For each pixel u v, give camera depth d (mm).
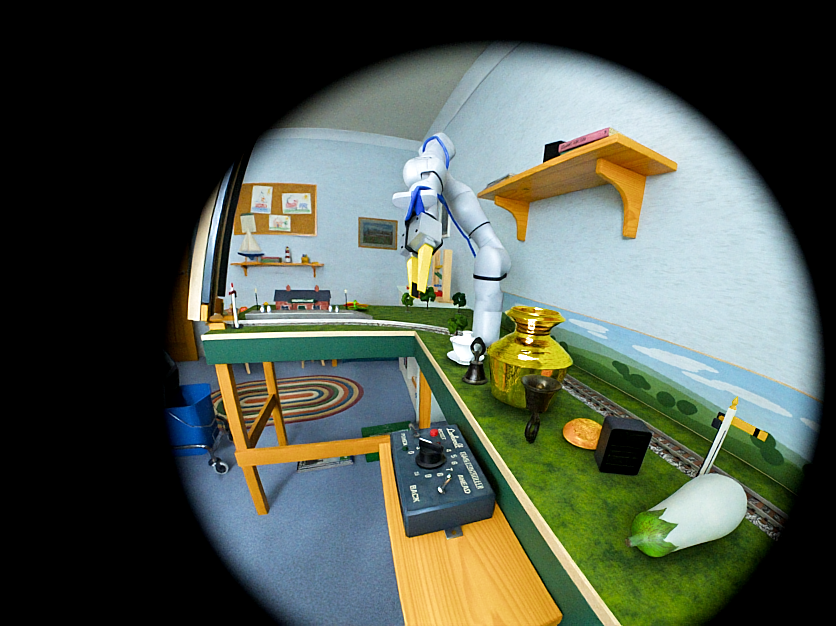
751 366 497
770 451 444
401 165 2908
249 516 1149
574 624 283
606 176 629
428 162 634
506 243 1392
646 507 371
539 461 448
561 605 306
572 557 294
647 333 716
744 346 508
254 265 2697
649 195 671
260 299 2832
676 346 615
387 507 424
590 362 870
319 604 875
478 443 529
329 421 1969
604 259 832
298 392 2289
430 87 1761
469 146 1791
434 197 553
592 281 883
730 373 511
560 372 539
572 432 494
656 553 280
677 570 280
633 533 303
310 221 2762
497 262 835
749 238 476
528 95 1115
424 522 375
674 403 626
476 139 1675
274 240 2695
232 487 1277
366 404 2256
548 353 536
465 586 324
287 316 1101
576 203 921
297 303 1194
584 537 320
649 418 627
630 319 762
